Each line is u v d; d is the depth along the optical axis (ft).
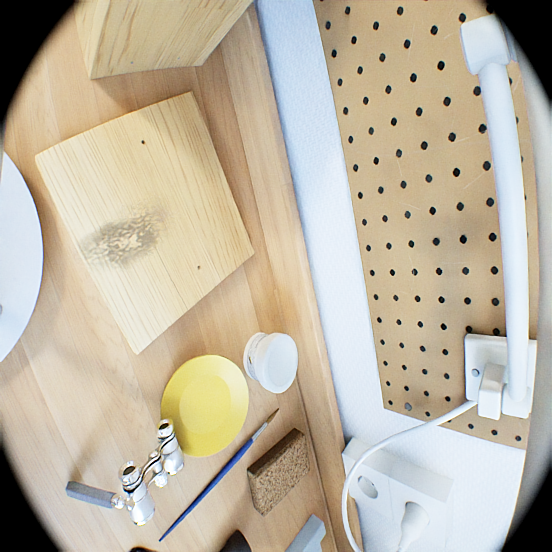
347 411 1.510
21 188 0.697
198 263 1.094
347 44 0.835
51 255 0.801
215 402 1.151
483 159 0.673
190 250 1.071
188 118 1.055
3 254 0.669
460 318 0.845
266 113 1.133
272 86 1.132
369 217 0.978
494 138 0.419
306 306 1.317
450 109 0.693
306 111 1.126
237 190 1.286
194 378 1.101
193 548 1.127
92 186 0.834
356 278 1.201
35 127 0.748
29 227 0.718
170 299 1.018
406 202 0.866
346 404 1.498
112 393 0.929
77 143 0.797
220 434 1.167
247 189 1.325
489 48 0.346
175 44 0.910
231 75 1.209
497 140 0.416
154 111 0.963
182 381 1.073
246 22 1.052
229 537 1.239
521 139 0.592
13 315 0.691
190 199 1.069
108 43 0.731
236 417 1.188
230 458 1.266
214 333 1.209
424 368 0.993
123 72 0.920
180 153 1.037
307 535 1.559
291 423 1.541
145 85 0.989
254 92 1.144
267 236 1.371
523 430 0.773
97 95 0.876
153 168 0.969
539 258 0.227
